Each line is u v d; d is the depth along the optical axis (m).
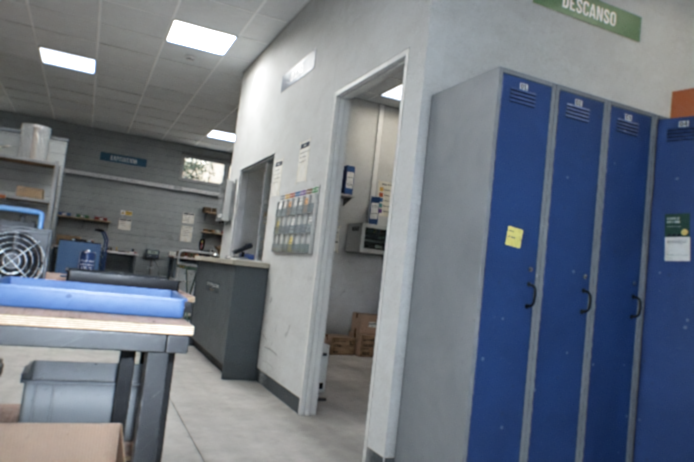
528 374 2.356
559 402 2.421
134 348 0.896
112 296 0.972
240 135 6.210
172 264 10.973
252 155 5.615
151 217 10.836
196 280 6.006
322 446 3.047
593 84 3.220
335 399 4.208
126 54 6.332
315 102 4.142
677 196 2.598
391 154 7.134
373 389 2.814
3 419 1.754
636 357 2.610
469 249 2.350
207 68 6.504
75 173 10.221
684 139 2.607
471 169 2.409
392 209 2.879
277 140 4.897
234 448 2.854
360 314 6.638
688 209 2.559
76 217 10.039
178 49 6.005
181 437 2.933
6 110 9.856
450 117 2.607
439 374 2.425
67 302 0.947
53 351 4.829
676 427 2.483
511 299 2.329
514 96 2.352
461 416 2.255
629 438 2.582
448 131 2.606
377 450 2.703
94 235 10.430
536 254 2.386
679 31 3.519
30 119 10.051
